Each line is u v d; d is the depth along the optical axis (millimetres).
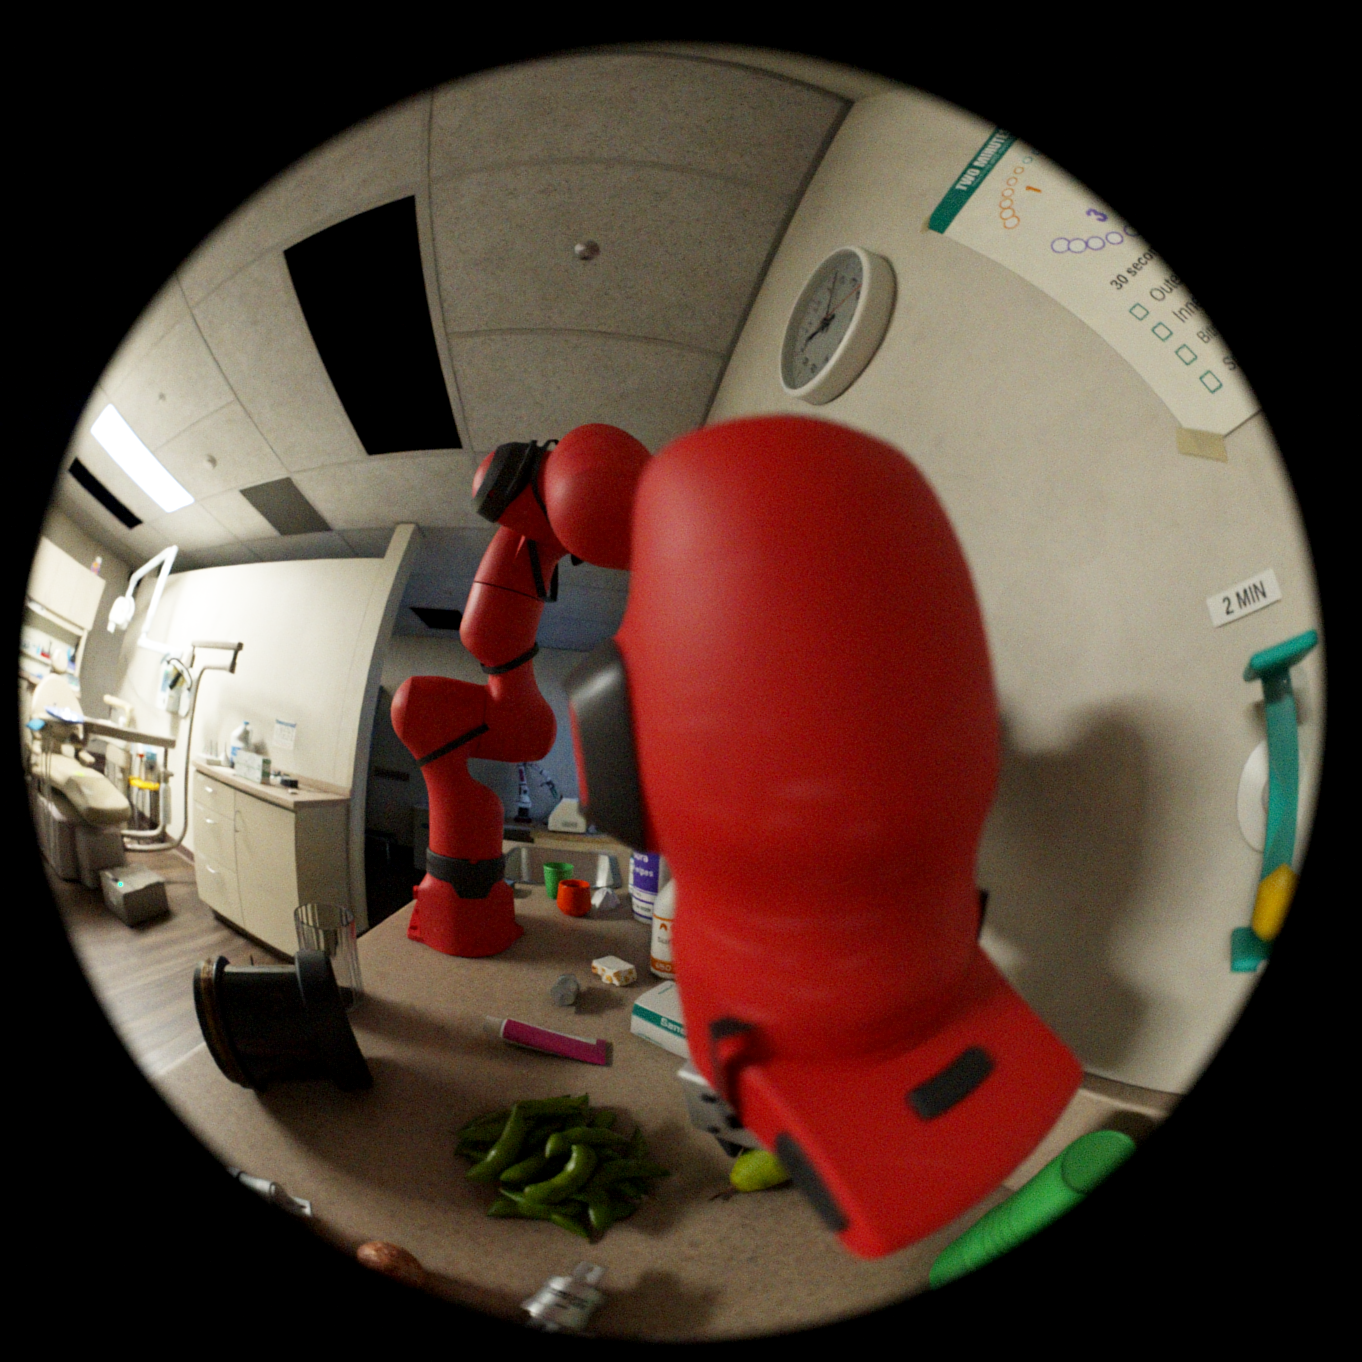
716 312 717
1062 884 110
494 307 639
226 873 714
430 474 1358
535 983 343
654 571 68
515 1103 122
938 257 123
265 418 652
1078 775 118
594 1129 118
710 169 243
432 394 923
